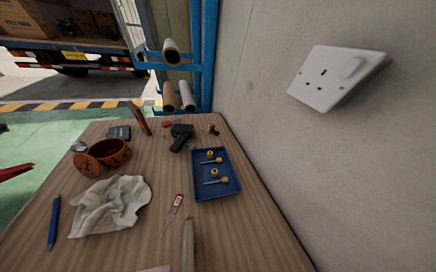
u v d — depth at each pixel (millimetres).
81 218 261
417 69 122
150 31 1183
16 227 263
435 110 116
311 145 237
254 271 249
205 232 289
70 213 291
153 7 1112
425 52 117
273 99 313
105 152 424
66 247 248
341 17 169
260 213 333
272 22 279
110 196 313
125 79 2871
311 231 266
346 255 208
